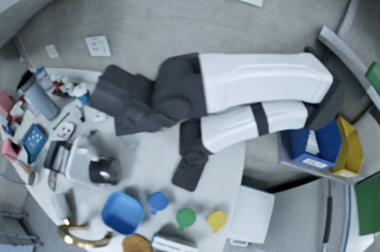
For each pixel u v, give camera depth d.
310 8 0.117
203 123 0.267
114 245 0.249
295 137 0.265
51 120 0.436
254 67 0.127
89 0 0.235
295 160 0.251
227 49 0.299
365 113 0.165
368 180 0.154
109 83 0.143
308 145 0.256
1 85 0.450
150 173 0.367
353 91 0.102
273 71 0.120
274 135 0.487
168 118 0.159
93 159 0.278
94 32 0.345
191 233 0.284
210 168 0.380
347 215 0.182
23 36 0.360
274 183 0.911
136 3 0.246
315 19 0.129
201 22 0.261
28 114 0.465
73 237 0.161
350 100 0.198
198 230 0.289
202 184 0.356
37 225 0.727
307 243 0.315
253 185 1.090
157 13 0.265
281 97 0.147
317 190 0.432
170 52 0.361
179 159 0.392
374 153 0.203
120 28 0.322
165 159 0.391
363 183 0.179
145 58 0.403
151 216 0.304
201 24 0.265
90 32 0.347
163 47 0.352
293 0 0.127
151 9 0.258
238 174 0.371
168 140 0.424
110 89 0.151
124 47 0.383
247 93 0.147
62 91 0.509
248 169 0.835
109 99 0.160
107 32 0.341
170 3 0.236
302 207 0.490
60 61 0.523
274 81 0.127
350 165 0.213
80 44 0.402
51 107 0.411
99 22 0.309
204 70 0.136
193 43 0.316
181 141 0.276
